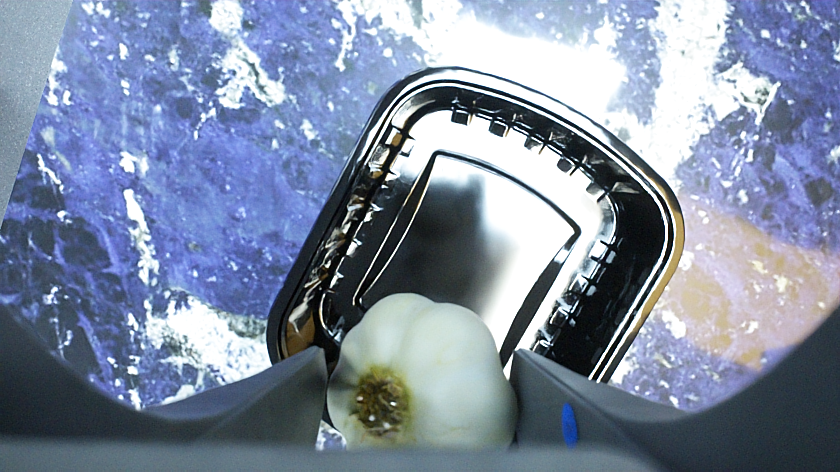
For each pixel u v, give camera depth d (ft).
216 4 1.094
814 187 1.095
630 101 1.088
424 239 1.130
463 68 0.881
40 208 1.153
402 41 1.090
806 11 1.057
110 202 1.147
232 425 0.265
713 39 1.069
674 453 0.203
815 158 1.089
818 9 1.056
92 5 1.102
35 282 1.172
